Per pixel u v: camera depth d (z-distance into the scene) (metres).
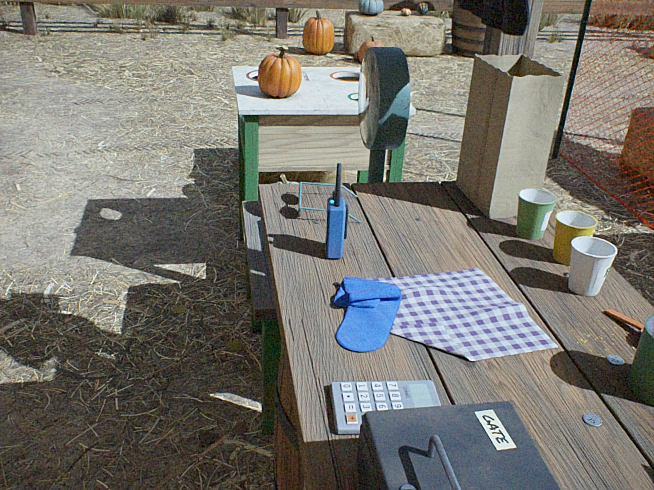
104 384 2.327
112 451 2.066
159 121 4.710
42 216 3.388
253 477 2.004
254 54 6.522
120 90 5.298
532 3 1.481
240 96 2.559
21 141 4.258
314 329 1.076
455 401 0.944
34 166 3.926
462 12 6.669
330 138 2.556
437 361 1.020
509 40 1.512
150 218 3.425
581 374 1.010
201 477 1.995
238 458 2.065
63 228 3.289
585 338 1.090
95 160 4.048
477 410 0.793
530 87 1.345
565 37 7.969
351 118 2.531
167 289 2.863
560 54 7.163
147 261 3.056
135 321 2.654
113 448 2.076
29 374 2.354
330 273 1.229
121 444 2.092
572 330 1.108
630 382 0.983
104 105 4.957
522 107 1.359
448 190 1.580
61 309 2.700
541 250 1.344
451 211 1.481
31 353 2.453
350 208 1.470
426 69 6.334
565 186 4.045
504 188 1.432
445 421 0.775
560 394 0.968
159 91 5.324
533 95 1.356
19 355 2.440
